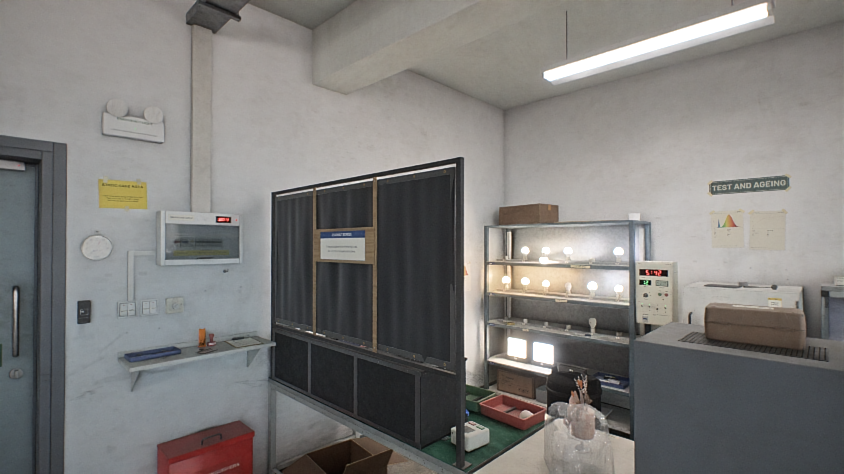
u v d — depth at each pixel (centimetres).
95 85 213.1
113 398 217.5
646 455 117.0
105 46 216.2
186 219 234.4
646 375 117.1
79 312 206.3
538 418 203.5
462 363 163.3
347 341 233.3
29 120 195.3
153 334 230.6
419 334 179.3
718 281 339.6
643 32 307.1
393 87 360.6
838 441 90.5
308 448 299.0
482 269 452.1
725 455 104.4
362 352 205.9
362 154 335.9
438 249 171.6
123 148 221.4
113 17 218.7
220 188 256.8
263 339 261.3
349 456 293.8
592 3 270.3
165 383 234.6
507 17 213.7
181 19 241.9
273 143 281.7
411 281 183.6
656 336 124.2
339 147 320.0
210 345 244.2
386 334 194.9
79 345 207.8
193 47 242.3
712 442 106.3
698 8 276.0
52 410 199.7
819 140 298.8
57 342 201.2
